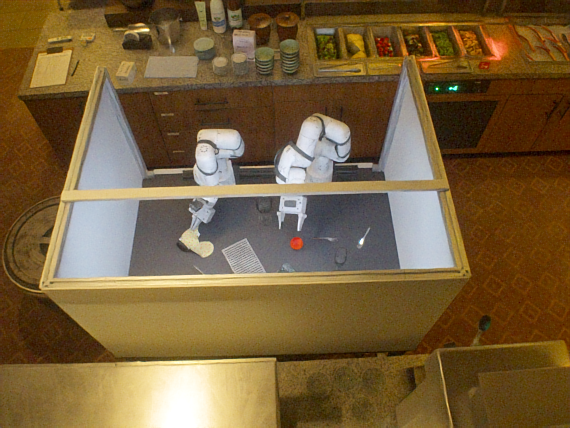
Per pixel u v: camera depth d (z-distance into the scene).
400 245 2.149
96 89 1.800
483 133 3.131
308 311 1.543
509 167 3.364
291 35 2.765
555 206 3.183
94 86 1.800
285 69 2.703
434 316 1.616
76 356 2.722
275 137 3.100
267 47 2.629
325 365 1.790
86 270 1.701
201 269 2.179
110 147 1.986
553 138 3.192
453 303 2.841
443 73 2.676
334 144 2.123
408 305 1.519
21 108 3.795
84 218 1.698
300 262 2.186
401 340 1.840
